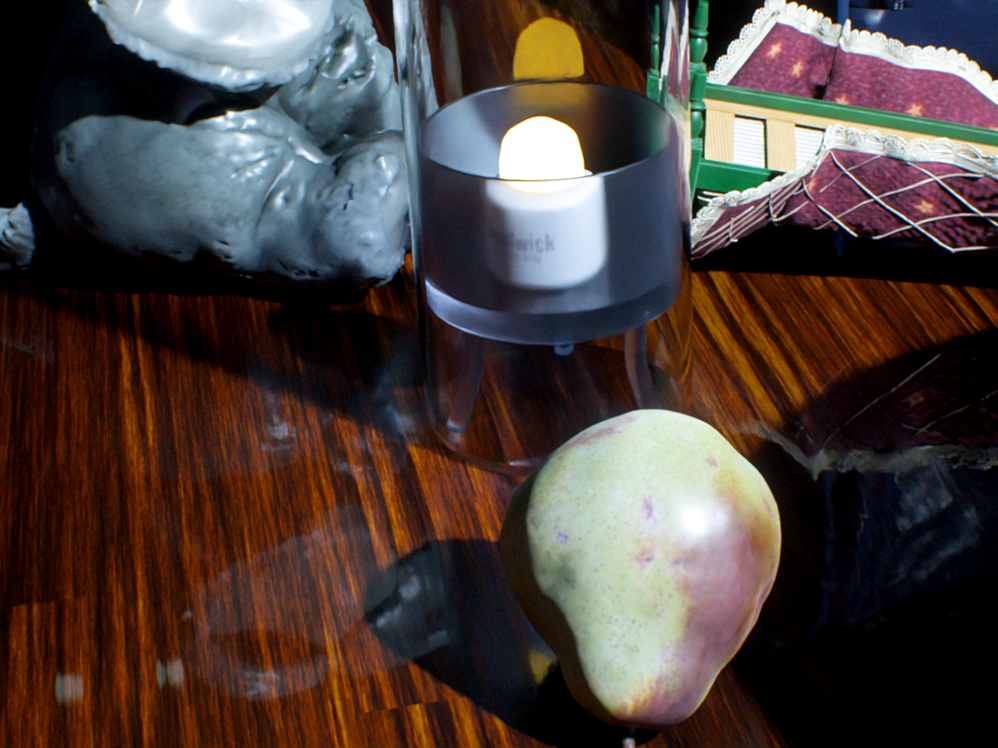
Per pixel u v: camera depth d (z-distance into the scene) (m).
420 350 0.726
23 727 0.548
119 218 0.741
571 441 0.538
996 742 0.523
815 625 0.573
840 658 0.559
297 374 0.715
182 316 0.759
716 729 0.535
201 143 0.725
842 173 0.715
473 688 0.556
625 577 0.511
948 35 0.881
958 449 0.650
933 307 0.735
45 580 0.611
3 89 0.984
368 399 0.697
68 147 0.742
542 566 0.523
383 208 0.725
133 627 0.588
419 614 0.587
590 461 0.524
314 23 0.711
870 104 0.799
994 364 0.697
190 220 0.734
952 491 0.629
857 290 0.750
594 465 0.522
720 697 0.547
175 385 0.713
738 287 0.757
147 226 0.739
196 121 0.727
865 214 0.724
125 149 0.730
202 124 0.727
